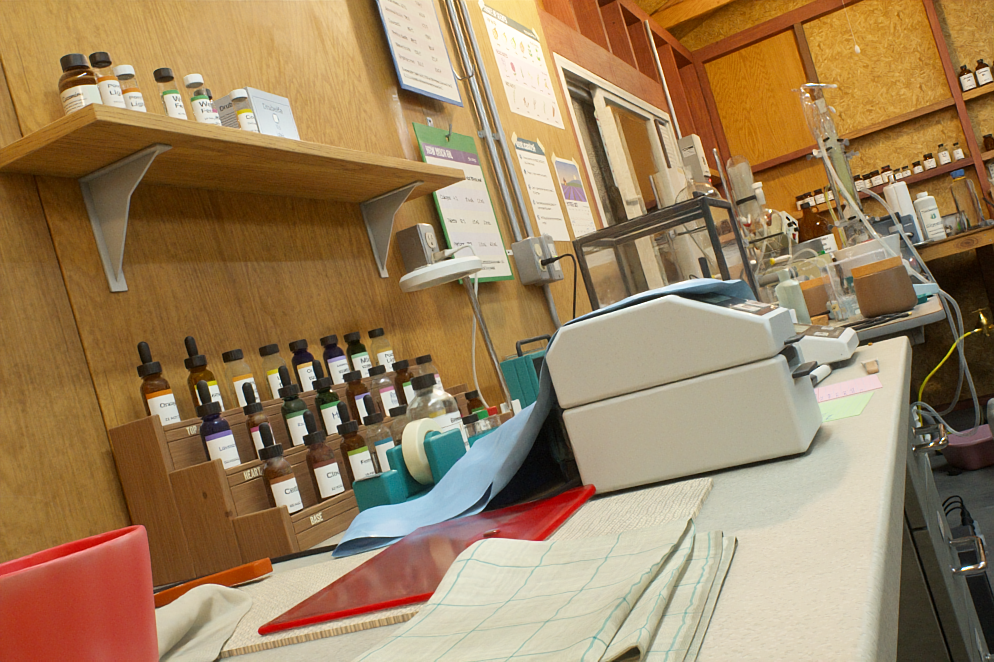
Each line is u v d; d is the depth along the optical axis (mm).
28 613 424
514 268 2196
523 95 2596
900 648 1092
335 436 1157
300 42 1622
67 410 996
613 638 383
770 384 700
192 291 1211
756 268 3620
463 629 454
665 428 734
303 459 1090
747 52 5412
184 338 1175
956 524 3076
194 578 946
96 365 1045
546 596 470
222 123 1304
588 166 2976
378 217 1639
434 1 2211
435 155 1910
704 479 692
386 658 434
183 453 1017
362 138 1721
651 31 4598
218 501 967
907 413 890
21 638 424
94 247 1090
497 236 2083
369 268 1614
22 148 978
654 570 449
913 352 5199
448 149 1976
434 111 2039
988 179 4991
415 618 490
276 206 1425
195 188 1269
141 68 1247
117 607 449
